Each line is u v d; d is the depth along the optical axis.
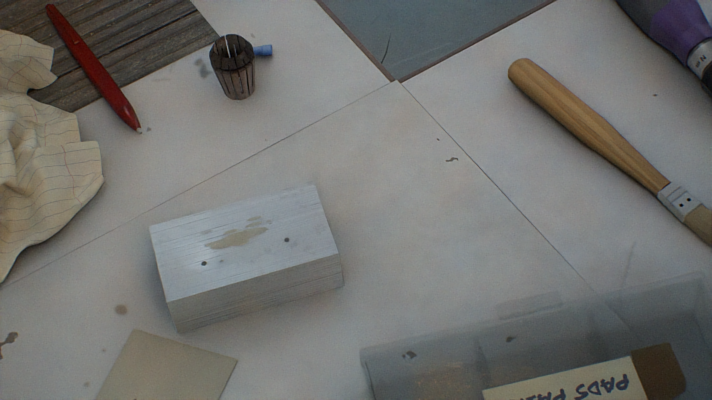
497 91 0.759
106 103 0.784
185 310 0.663
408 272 0.686
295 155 0.744
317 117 0.760
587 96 0.750
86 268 0.709
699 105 0.738
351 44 0.794
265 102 0.772
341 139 0.748
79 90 0.791
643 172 0.700
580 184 0.711
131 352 0.671
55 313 0.692
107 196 0.739
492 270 0.682
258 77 0.785
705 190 0.701
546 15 0.794
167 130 0.765
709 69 0.723
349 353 0.659
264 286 0.666
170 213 0.727
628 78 0.756
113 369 0.666
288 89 0.776
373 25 1.972
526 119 0.744
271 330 0.672
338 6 2.004
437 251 0.693
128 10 0.831
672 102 0.741
